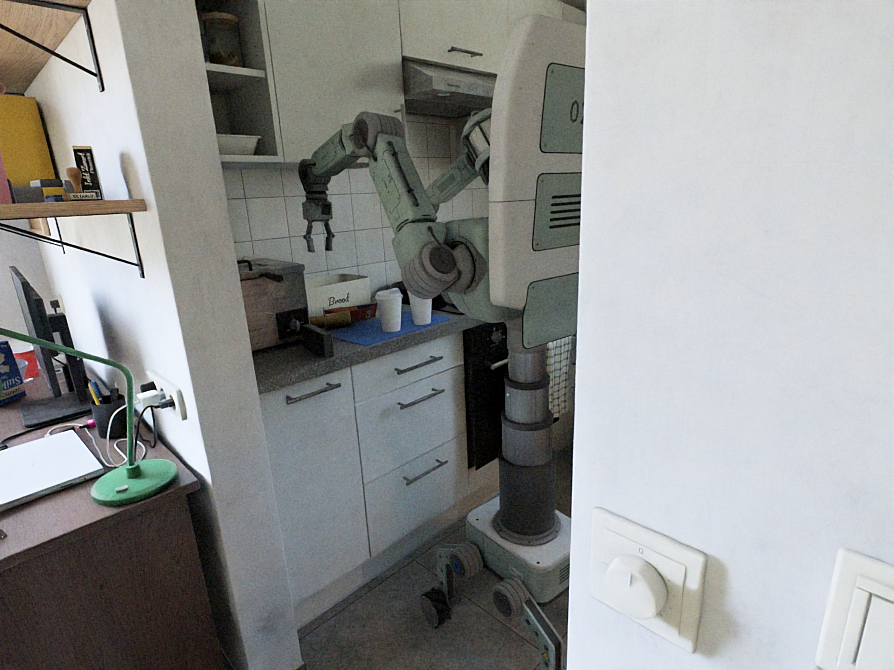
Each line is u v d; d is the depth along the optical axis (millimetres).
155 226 1009
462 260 1080
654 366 326
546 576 1306
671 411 325
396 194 1098
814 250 252
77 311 1971
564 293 1186
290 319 1531
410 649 1541
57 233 1882
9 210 874
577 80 999
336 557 1610
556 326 1200
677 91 279
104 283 1487
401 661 1503
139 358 1386
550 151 1013
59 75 1291
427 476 1854
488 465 2116
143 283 1175
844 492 267
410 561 1909
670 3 272
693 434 318
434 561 1904
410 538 1942
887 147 224
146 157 954
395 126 1162
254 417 1200
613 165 314
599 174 322
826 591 284
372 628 1622
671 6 272
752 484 299
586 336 356
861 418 254
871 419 251
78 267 1733
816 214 248
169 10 940
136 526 1082
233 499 1198
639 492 356
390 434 1686
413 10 1759
